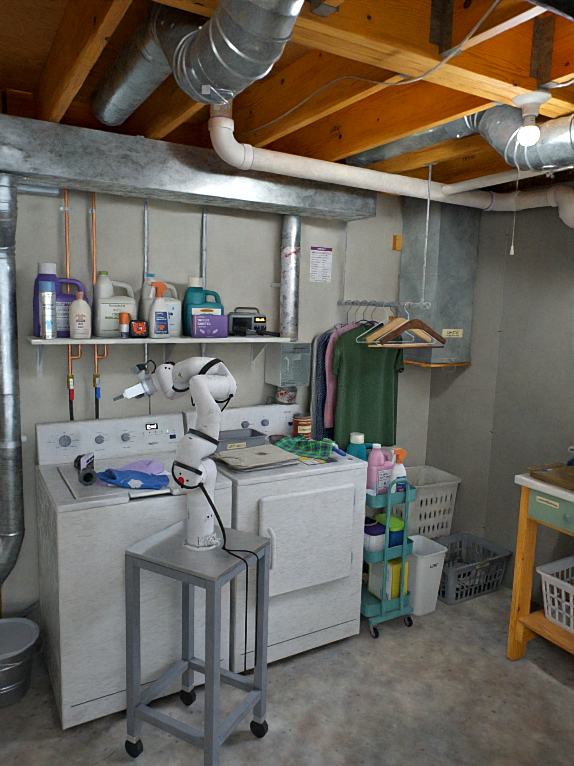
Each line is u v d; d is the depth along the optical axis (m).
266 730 2.168
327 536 2.599
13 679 2.292
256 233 3.100
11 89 2.537
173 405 2.993
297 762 2.068
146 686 2.293
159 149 2.406
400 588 2.915
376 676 2.559
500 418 3.397
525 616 2.692
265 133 2.384
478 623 3.011
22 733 2.168
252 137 2.488
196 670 2.289
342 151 2.599
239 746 2.135
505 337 3.341
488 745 2.174
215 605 1.803
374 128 2.397
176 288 2.918
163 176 2.429
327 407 3.139
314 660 2.660
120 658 2.221
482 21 1.389
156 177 2.415
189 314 2.796
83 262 2.678
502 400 3.379
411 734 2.219
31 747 2.102
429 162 2.688
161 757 2.073
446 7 1.496
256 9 1.098
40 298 2.360
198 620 2.371
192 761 2.059
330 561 2.628
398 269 3.623
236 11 1.113
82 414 2.768
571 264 2.964
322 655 2.700
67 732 2.179
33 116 2.593
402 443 3.837
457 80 1.656
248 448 2.753
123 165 2.343
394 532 2.889
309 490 2.531
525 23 1.673
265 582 2.088
